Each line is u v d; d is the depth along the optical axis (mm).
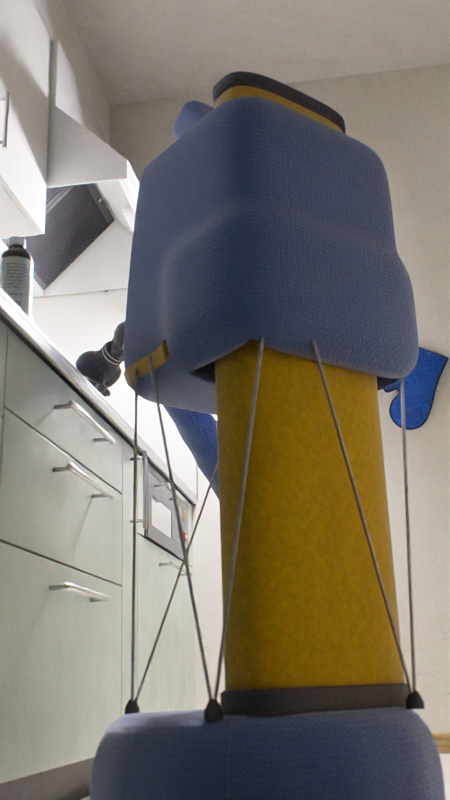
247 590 1298
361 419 1499
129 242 3420
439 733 2737
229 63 3448
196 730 1231
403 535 2946
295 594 1306
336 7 3181
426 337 3151
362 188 1605
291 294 1386
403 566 2914
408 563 1444
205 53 3389
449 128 3402
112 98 3628
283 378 1415
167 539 2614
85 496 1873
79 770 1914
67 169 2679
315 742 1205
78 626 1759
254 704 1238
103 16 3184
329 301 1434
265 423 1376
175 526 2754
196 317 1409
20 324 1524
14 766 1394
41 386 1657
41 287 3381
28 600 1508
